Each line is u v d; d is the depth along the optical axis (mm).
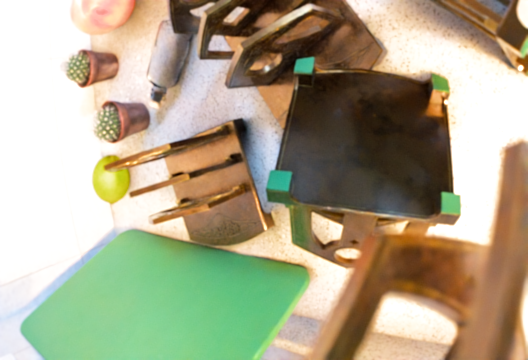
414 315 334
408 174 241
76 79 450
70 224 538
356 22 291
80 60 445
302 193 242
